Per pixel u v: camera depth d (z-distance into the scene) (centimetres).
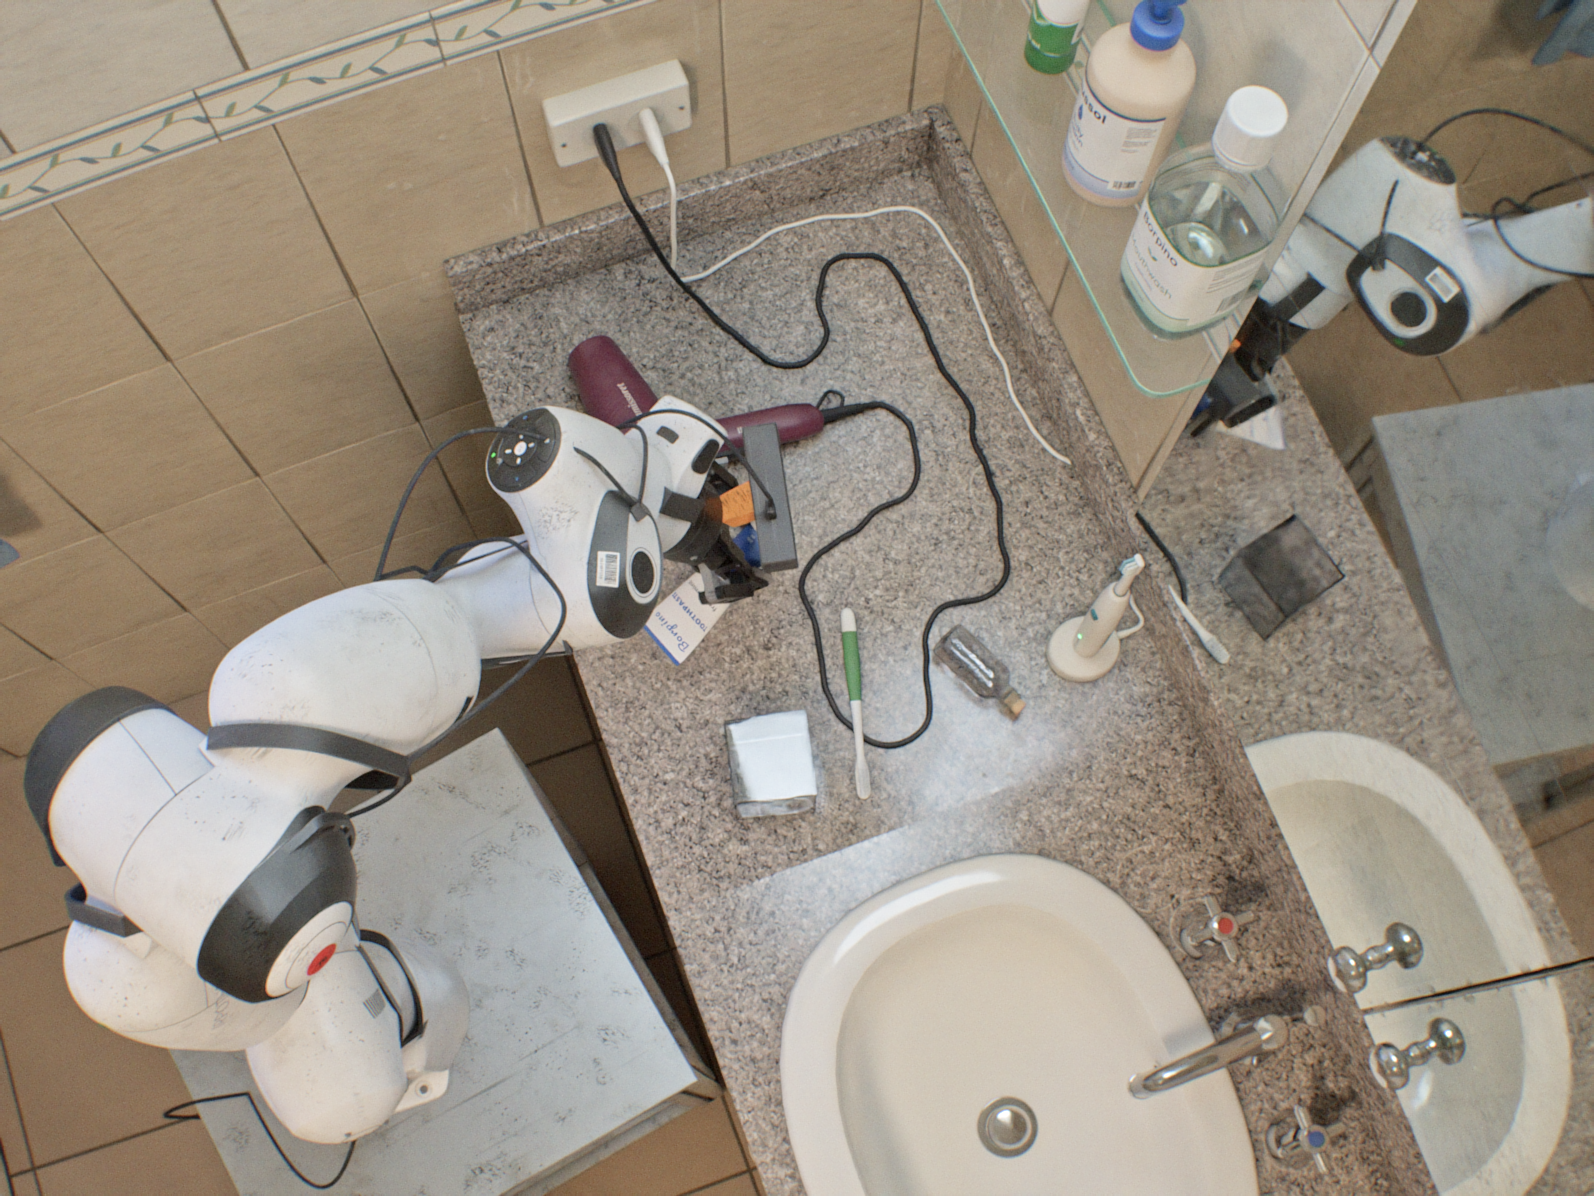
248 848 84.1
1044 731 150.5
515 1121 146.3
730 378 162.7
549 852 154.5
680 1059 148.1
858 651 152.1
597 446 116.2
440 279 161.1
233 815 84.9
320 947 85.6
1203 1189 136.9
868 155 164.6
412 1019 133.7
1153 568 146.7
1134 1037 146.9
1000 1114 149.9
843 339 164.0
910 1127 151.1
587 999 149.9
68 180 125.9
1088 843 147.0
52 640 203.9
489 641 118.9
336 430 181.7
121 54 115.5
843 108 158.5
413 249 154.4
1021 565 155.9
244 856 83.9
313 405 174.7
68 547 183.0
